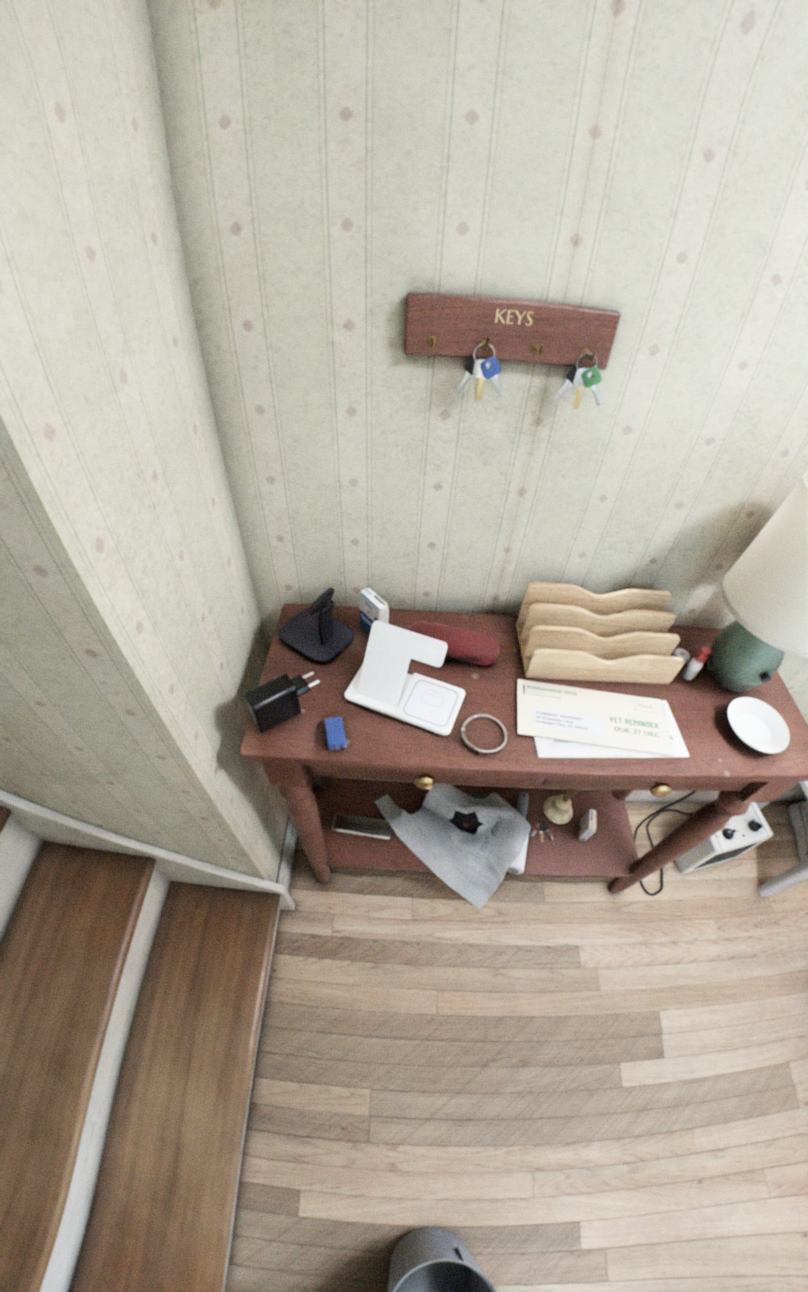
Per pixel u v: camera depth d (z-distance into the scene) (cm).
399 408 62.1
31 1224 49.8
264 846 104.6
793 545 55.1
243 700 86.1
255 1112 90.0
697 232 43.3
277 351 57.2
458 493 71.2
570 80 34.5
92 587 40.4
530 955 115.2
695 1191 75.4
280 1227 73.6
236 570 78.5
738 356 52.6
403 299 52.1
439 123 38.7
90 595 40.3
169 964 96.1
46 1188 53.2
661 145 37.6
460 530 76.1
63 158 27.2
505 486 69.8
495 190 43.1
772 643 60.9
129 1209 62.9
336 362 58.0
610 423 61.3
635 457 64.6
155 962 96.1
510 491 70.3
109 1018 74.7
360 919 121.3
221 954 98.3
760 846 133.3
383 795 128.5
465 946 116.9
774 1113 84.3
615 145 38.4
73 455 36.1
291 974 111.4
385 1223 75.1
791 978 106.2
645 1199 75.6
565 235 45.6
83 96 27.0
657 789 70.4
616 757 66.8
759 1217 70.8
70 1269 55.1
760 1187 74.3
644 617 75.7
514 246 47.0
